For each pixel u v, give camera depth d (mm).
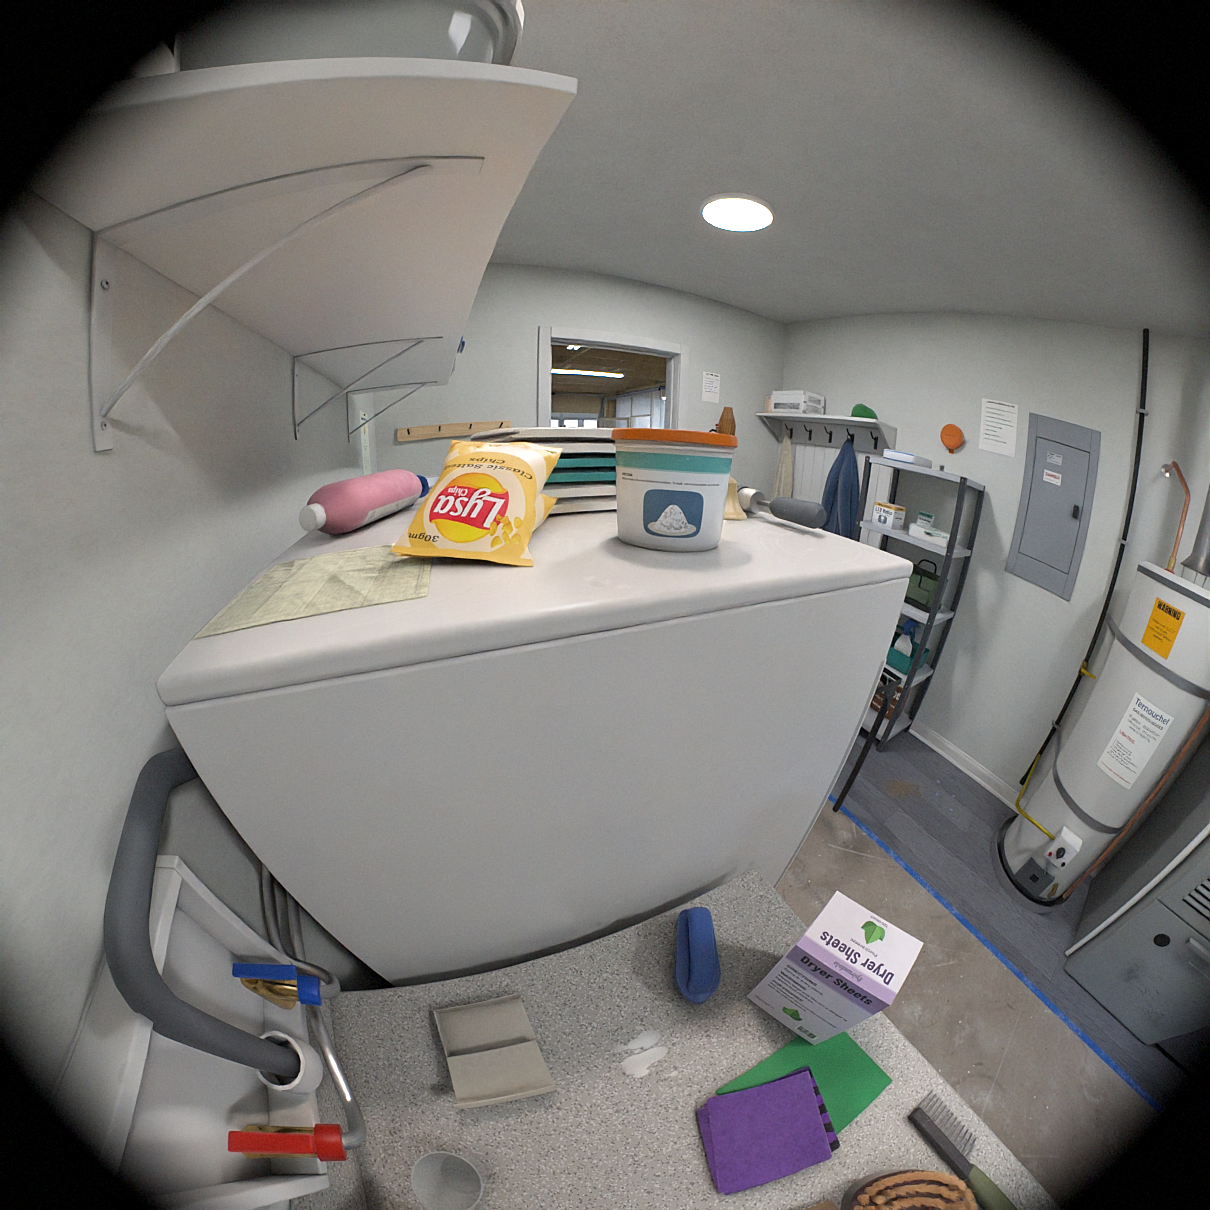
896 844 1362
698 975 313
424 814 260
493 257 1447
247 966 154
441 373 1024
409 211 202
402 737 229
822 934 259
